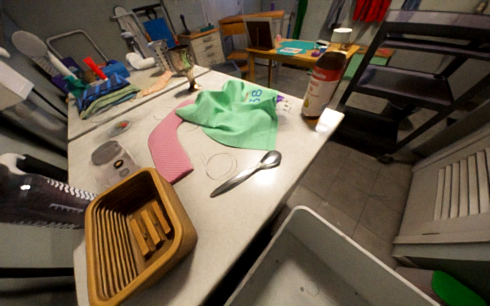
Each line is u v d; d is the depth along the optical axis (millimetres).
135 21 1627
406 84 948
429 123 863
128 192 227
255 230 214
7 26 863
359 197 1113
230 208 239
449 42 671
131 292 127
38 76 805
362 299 417
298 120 365
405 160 1272
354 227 986
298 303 430
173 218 167
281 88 2373
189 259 197
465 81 1426
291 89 2317
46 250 272
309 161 283
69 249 314
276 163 278
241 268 911
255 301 444
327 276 463
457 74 1439
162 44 612
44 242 280
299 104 410
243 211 233
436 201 813
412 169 1199
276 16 1741
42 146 466
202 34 1889
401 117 1330
